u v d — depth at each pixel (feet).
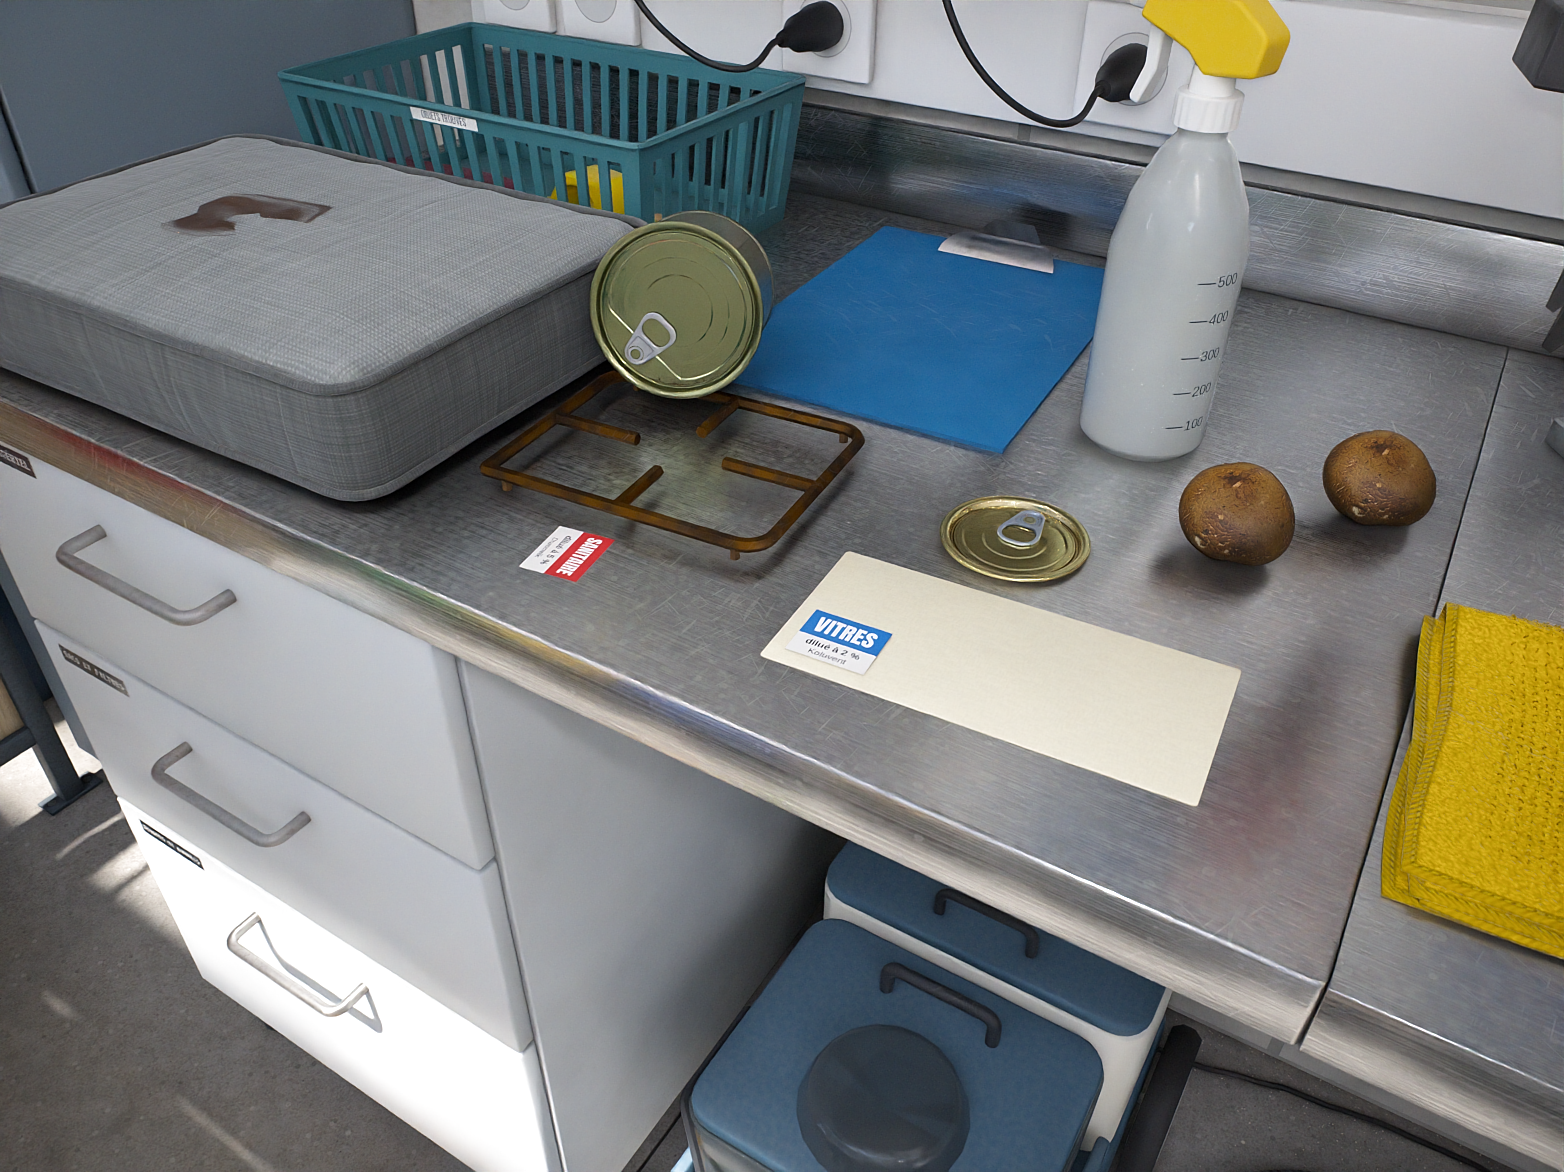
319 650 2.435
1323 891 1.526
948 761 1.709
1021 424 2.484
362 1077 3.833
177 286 2.369
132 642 2.961
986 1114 3.099
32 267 2.472
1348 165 2.724
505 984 2.827
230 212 2.671
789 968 3.453
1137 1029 3.287
